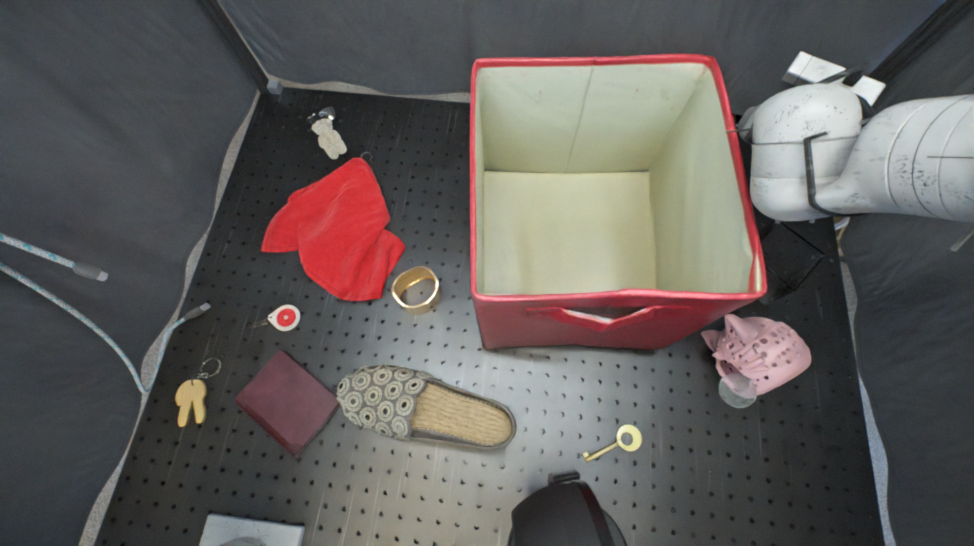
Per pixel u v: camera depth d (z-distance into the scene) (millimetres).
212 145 755
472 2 644
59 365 537
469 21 676
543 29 659
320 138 784
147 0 592
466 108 817
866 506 585
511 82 519
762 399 633
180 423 629
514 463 610
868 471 599
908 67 632
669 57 489
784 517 582
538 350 662
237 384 652
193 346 673
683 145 564
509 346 646
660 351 659
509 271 662
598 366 653
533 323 502
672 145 599
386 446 620
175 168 667
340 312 687
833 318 672
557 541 365
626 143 629
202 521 592
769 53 674
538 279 668
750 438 616
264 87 818
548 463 609
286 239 728
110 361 610
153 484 608
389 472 620
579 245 680
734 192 448
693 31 642
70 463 546
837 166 326
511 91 534
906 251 601
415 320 681
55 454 525
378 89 828
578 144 627
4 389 471
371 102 825
